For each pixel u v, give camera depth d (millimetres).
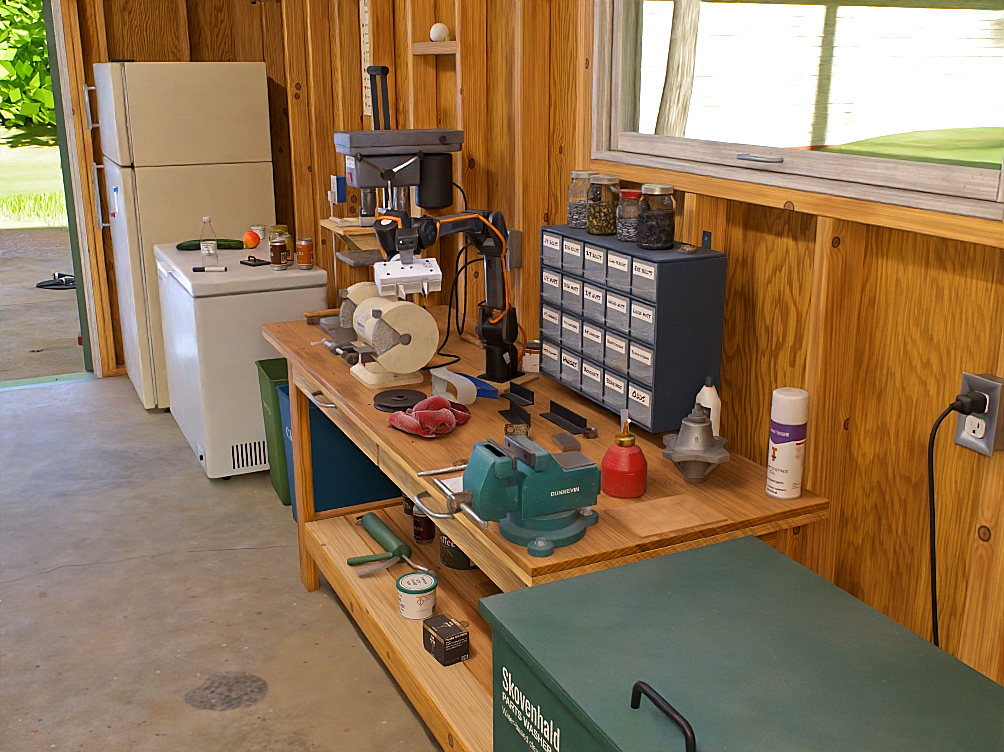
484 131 3278
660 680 1380
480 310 2617
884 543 1963
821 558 2064
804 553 2040
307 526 3342
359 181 2988
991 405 1547
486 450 1738
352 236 3954
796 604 1573
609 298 2246
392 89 3951
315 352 2941
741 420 2307
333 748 2653
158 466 4509
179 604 3360
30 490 4259
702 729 1279
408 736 2699
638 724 1289
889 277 1870
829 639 1478
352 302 2748
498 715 1610
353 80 4284
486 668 2556
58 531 3886
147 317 5029
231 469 4291
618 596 1598
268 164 5084
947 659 1428
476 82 3226
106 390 5561
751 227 2195
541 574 1696
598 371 2327
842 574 2076
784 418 1905
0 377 5794
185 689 2904
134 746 2662
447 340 3066
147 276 4970
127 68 4705
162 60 5593
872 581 2003
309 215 5174
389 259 2189
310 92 4978
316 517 3411
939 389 1800
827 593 1606
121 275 5331
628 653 1444
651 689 1284
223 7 5658
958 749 1241
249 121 4994
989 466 1617
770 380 2201
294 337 3102
